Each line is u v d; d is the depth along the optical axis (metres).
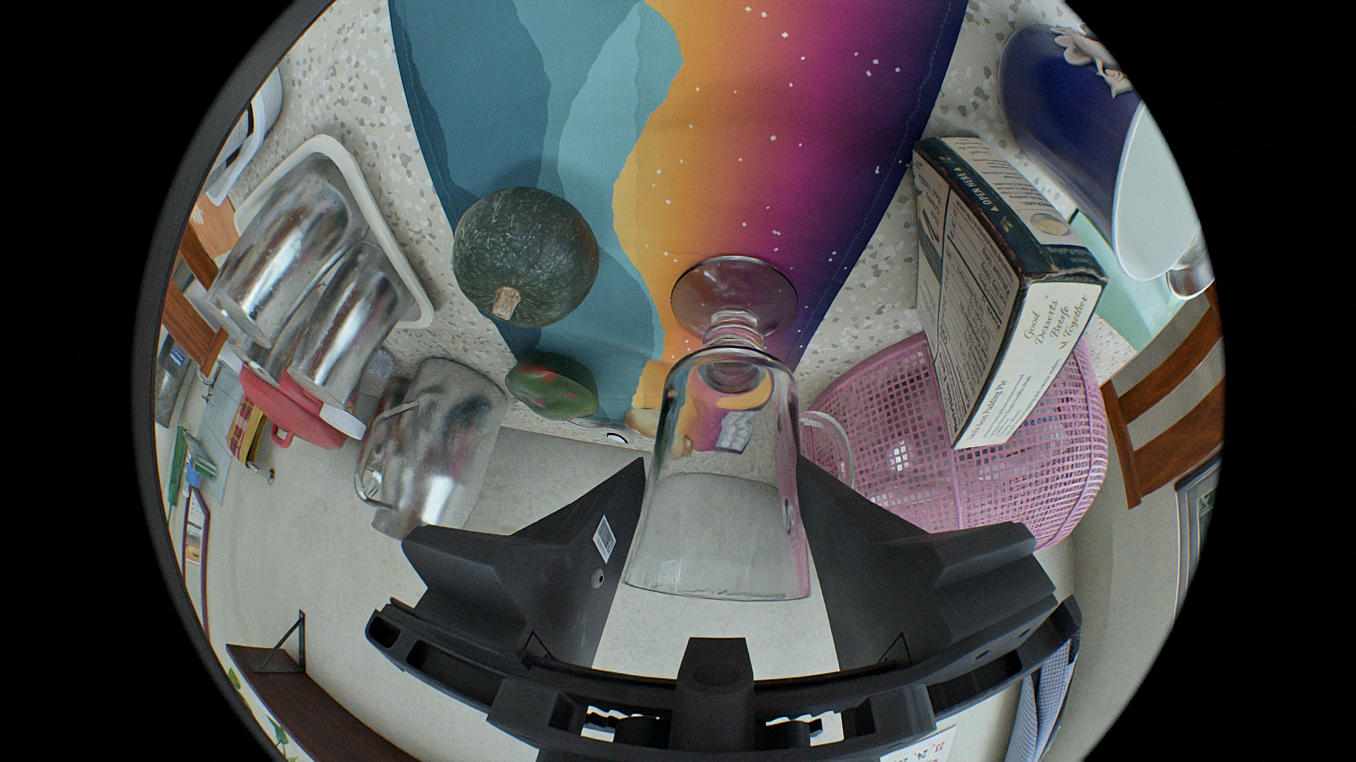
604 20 0.067
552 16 0.063
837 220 0.133
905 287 0.157
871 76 0.072
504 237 0.111
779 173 0.119
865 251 0.144
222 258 0.119
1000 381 0.078
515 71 0.082
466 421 0.283
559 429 0.411
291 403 0.224
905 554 0.050
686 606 0.370
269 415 0.215
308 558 0.300
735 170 0.121
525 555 0.056
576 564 0.074
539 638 0.055
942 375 0.135
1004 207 0.056
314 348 0.123
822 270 0.159
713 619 0.362
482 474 0.304
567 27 0.068
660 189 0.134
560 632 0.064
